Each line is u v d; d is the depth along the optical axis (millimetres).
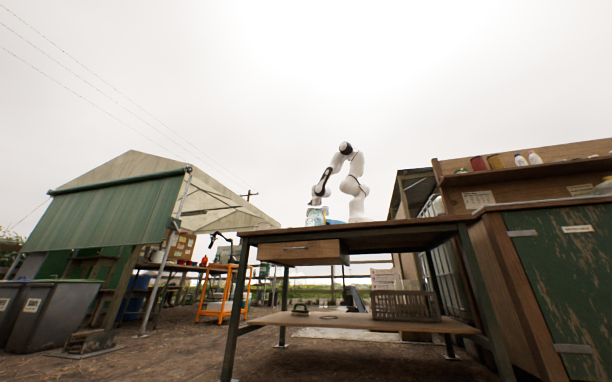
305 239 1178
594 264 827
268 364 1240
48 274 2890
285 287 1773
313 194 1644
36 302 1585
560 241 886
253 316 3214
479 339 910
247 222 5693
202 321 2782
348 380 1022
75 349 1454
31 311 1567
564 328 774
